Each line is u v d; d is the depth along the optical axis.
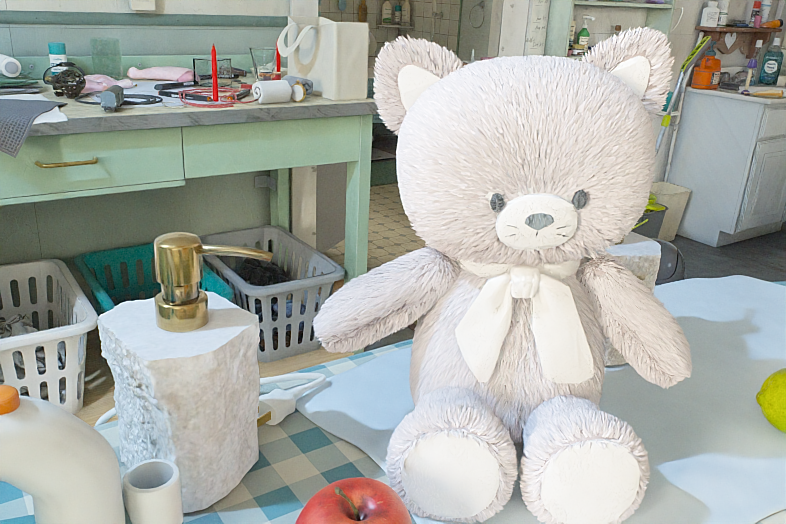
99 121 1.553
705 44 3.226
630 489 0.435
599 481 0.431
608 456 0.426
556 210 0.415
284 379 0.582
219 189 2.464
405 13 5.556
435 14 5.243
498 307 0.461
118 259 2.229
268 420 0.537
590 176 0.414
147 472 0.368
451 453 0.428
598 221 0.428
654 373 0.494
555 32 3.012
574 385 0.485
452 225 0.434
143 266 2.278
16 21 1.958
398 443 0.439
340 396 0.582
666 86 0.457
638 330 0.480
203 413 0.427
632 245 0.627
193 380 0.415
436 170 0.423
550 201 0.414
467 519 0.446
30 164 1.535
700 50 3.229
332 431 0.536
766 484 0.502
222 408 0.439
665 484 0.497
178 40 2.223
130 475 0.359
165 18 2.173
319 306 2.164
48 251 2.213
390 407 0.571
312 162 1.926
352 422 0.548
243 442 0.473
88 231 2.262
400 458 0.438
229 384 0.439
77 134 1.568
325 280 2.099
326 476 0.489
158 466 0.369
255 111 1.749
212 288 2.051
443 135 0.419
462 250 0.446
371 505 0.388
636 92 0.454
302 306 2.217
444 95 0.426
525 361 0.475
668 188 3.813
